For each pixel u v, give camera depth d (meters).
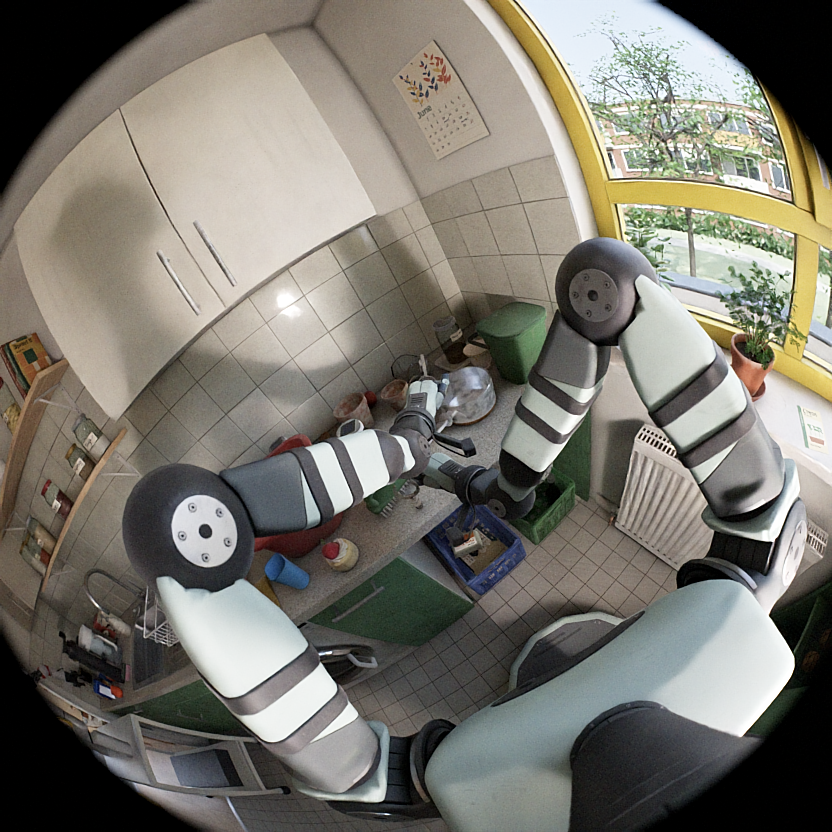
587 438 0.994
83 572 0.569
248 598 0.121
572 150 0.423
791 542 0.074
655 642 0.106
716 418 0.131
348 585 0.575
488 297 0.998
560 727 0.090
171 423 0.739
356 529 0.673
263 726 0.077
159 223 0.332
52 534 0.443
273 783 0.472
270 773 0.539
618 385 0.744
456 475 0.454
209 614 0.097
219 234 0.419
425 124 0.566
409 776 0.104
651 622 0.125
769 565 0.086
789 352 0.248
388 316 1.010
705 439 0.141
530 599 1.086
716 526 0.149
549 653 0.715
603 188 0.450
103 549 0.646
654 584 0.842
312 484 0.203
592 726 0.078
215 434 0.841
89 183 0.160
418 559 0.867
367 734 0.119
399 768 0.112
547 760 0.071
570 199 0.480
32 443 0.360
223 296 0.478
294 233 0.500
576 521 1.255
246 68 0.218
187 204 0.349
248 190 0.406
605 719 0.079
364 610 0.684
